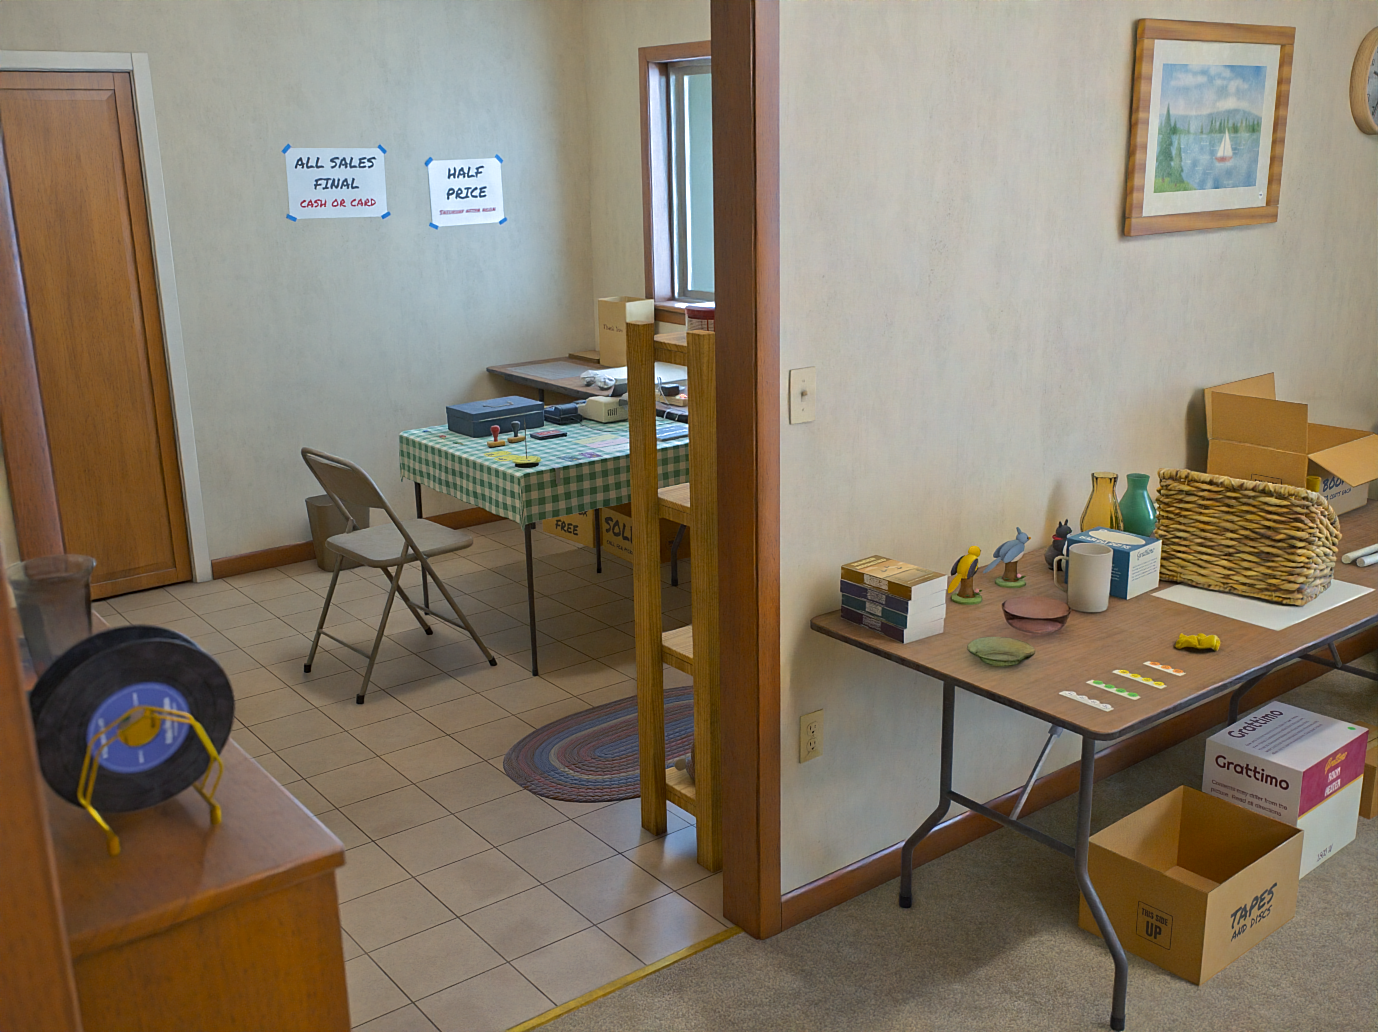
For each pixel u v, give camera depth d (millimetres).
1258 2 3470
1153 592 3010
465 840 3495
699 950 2998
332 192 5620
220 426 5536
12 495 1893
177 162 5225
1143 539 3022
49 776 1186
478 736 4104
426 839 3504
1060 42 3042
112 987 1100
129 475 5365
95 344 5188
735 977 2903
